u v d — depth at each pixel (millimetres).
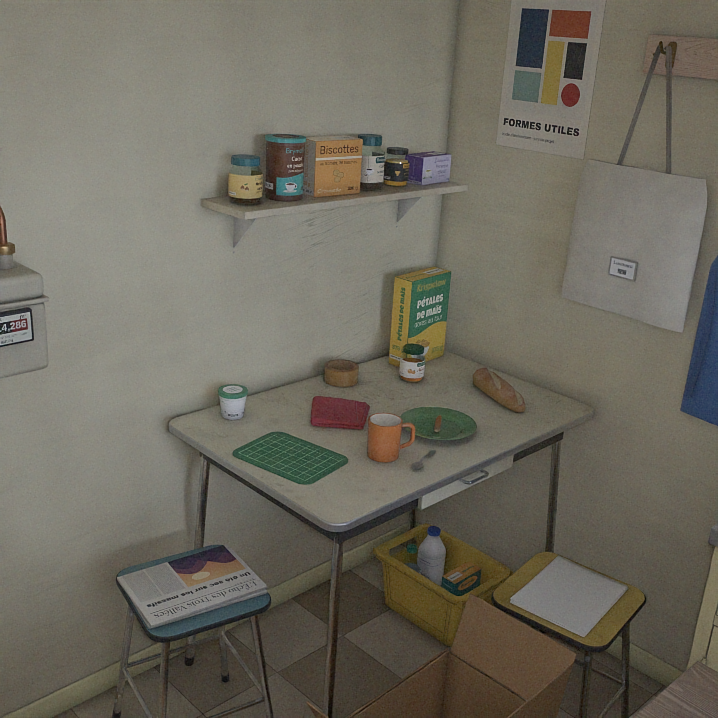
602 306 2393
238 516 2592
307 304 2537
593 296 2396
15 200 1866
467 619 2110
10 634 2169
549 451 2706
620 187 2276
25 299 1775
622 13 2255
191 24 2029
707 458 2338
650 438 2448
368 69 2438
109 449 2212
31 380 2012
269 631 2696
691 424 2351
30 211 1896
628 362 2448
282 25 2202
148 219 2099
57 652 2283
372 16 2393
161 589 2091
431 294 2702
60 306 2008
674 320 2253
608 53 2305
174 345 2257
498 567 2741
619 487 2552
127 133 1998
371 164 2381
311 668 2554
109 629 2380
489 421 2392
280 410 2381
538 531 2802
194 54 2057
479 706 2096
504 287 2701
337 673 2541
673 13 2162
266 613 2775
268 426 2285
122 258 2082
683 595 2474
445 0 2565
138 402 2232
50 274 1969
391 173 2474
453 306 2864
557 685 1859
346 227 2555
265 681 2171
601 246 2342
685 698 1502
